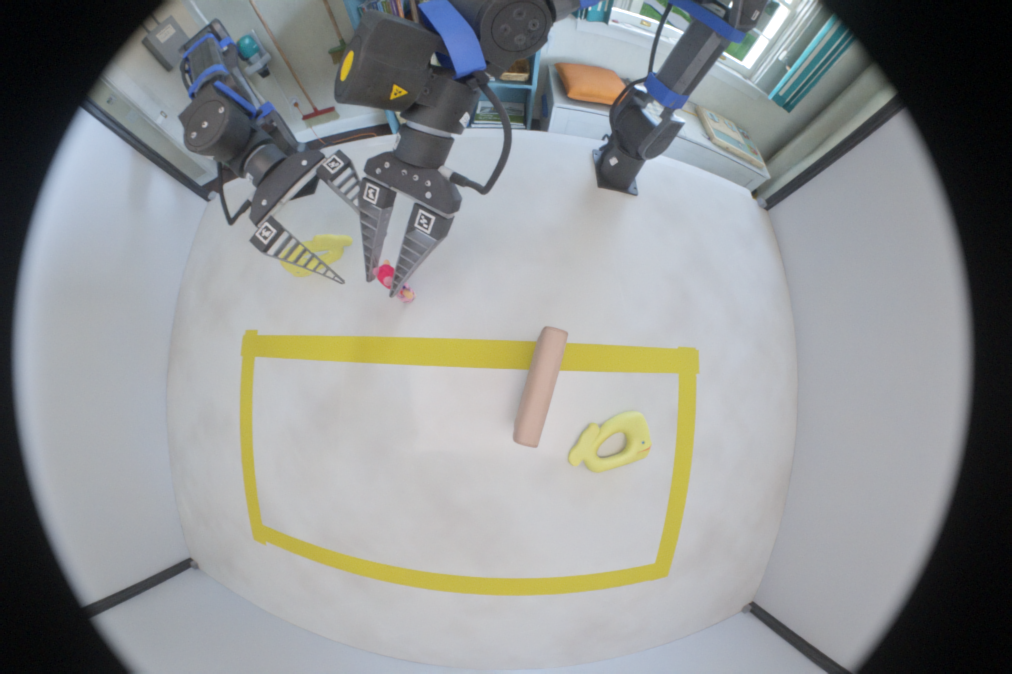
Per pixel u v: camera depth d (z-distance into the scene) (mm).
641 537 355
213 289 406
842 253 234
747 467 363
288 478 367
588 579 348
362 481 369
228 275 409
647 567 348
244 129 147
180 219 361
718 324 393
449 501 366
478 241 407
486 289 398
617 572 348
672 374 384
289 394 383
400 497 366
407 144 184
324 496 365
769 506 351
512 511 364
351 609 338
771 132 923
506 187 418
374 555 354
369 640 329
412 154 190
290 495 364
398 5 534
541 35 112
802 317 367
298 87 999
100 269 160
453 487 368
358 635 330
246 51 514
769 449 366
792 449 363
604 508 363
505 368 386
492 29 101
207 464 365
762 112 818
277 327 395
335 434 376
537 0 81
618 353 388
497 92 1277
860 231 176
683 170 430
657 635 324
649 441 349
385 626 335
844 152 144
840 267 246
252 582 336
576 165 425
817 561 200
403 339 391
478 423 378
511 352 388
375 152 432
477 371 386
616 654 321
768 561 332
